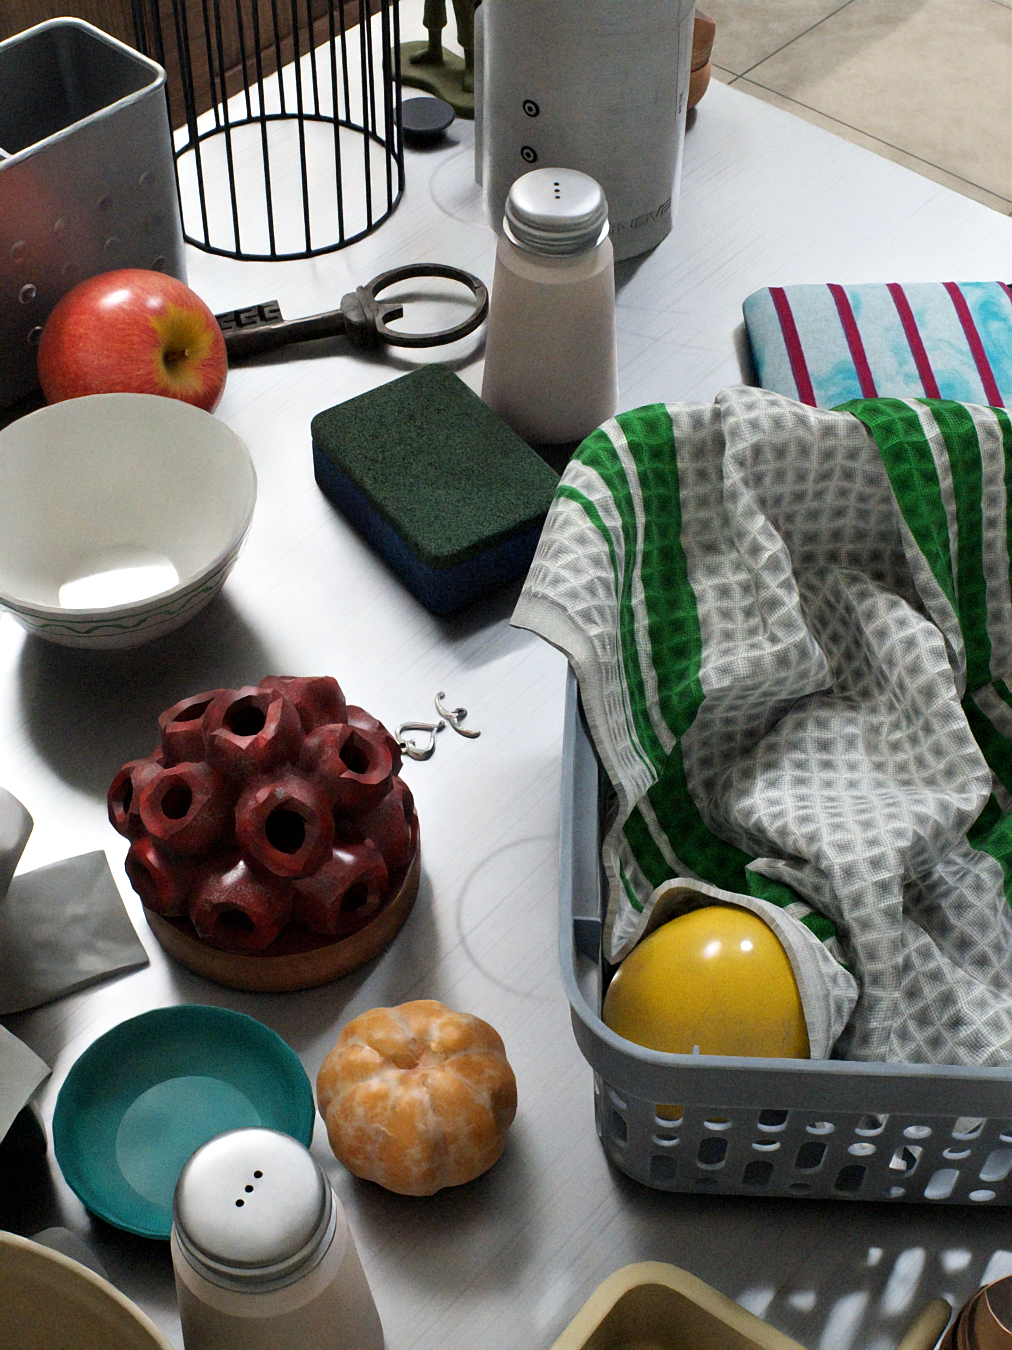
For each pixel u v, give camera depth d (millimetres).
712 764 655
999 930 619
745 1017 543
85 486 740
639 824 639
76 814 668
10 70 795
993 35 2415
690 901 594
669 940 562
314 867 591
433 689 705
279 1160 464
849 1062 487
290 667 712
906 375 788
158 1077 594
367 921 611
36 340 792
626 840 631
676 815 651
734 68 2348
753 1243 564
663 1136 584
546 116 814
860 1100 501
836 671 658
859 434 635
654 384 815
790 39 2396
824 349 801
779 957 553
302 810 588
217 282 862
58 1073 601
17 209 746
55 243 771
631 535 628
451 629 724
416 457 739
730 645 628
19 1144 555
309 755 602
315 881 596
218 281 862
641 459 637
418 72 966
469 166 921
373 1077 556
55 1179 577
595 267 733
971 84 2334
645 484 638
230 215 895
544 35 785
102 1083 587
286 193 907
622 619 629
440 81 960
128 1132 582
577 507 613
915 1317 547
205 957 613
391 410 757
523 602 615
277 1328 469
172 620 680
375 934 620
